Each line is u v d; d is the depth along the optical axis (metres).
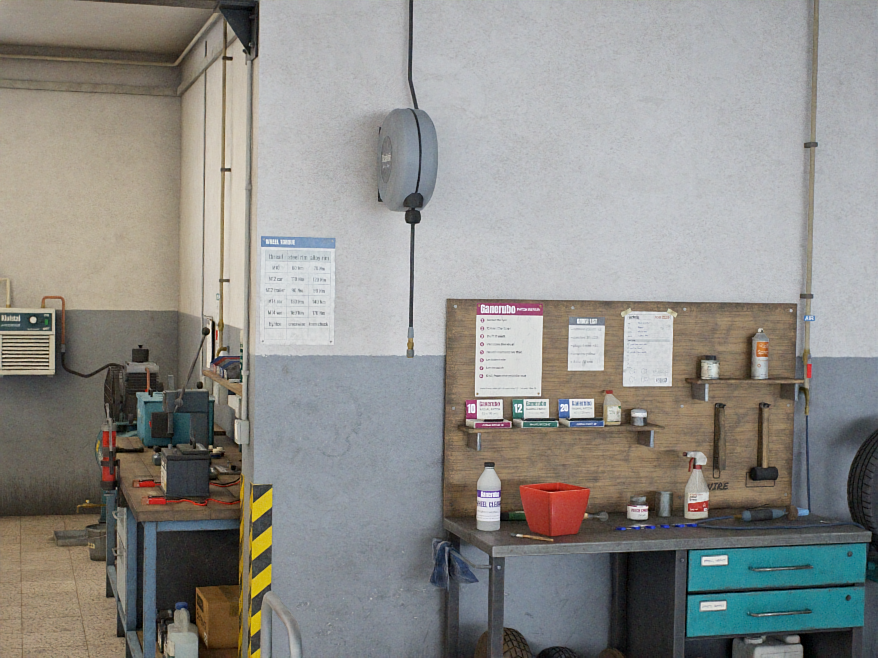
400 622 5.563
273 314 5.367
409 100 5.475
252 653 5.403
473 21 5.531
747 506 5.924
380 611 5.539
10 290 10.373
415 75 5.477
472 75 5.540
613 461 5.747
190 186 10.001
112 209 10.546
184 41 9.994
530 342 5.625
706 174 5.835
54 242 10.443
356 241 5.444
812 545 5.362
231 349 8.048
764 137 5.900
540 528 5.222
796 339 5.952
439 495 5.583
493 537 5.158
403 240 5.495
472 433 5.516
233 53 8.051
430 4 5.480
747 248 5.902
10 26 9.476
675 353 5.801
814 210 5.980
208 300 9.024
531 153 5.622
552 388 5.660
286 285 5.375
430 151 5.065
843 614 5.412
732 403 5.883
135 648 6.214
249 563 5.440
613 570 5.759
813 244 5.986
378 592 5.533
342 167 5.415
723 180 5.857
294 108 5.354
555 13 5.622
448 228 5.542
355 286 5.451
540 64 5.615
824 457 6.048
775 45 5.894
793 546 5.339
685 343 5.811
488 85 5.560
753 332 5.894
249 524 5.444
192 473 5.940
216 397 6.775
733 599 5.280
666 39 5.758
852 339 6.059
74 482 10.562
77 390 10.538
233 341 7.976
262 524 5.390
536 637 5.723
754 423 5.915
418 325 5.527
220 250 8.114
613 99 5.707
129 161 10.564
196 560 6.625
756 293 5.923
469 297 5.579
